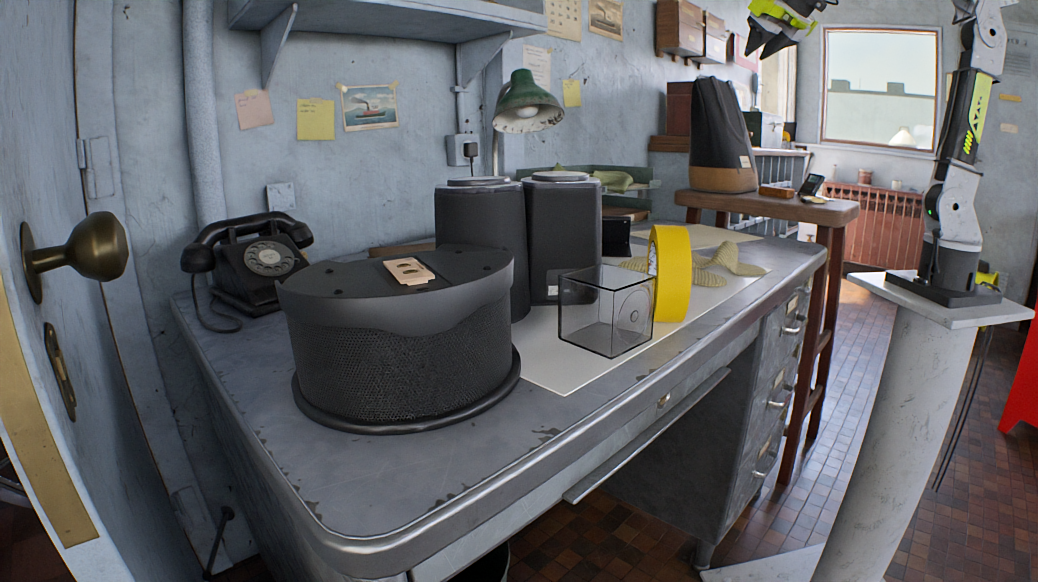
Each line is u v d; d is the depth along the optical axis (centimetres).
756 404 91.1
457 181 56.2
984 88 48.4
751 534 114.5
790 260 91.8
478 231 55.4
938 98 268.3
